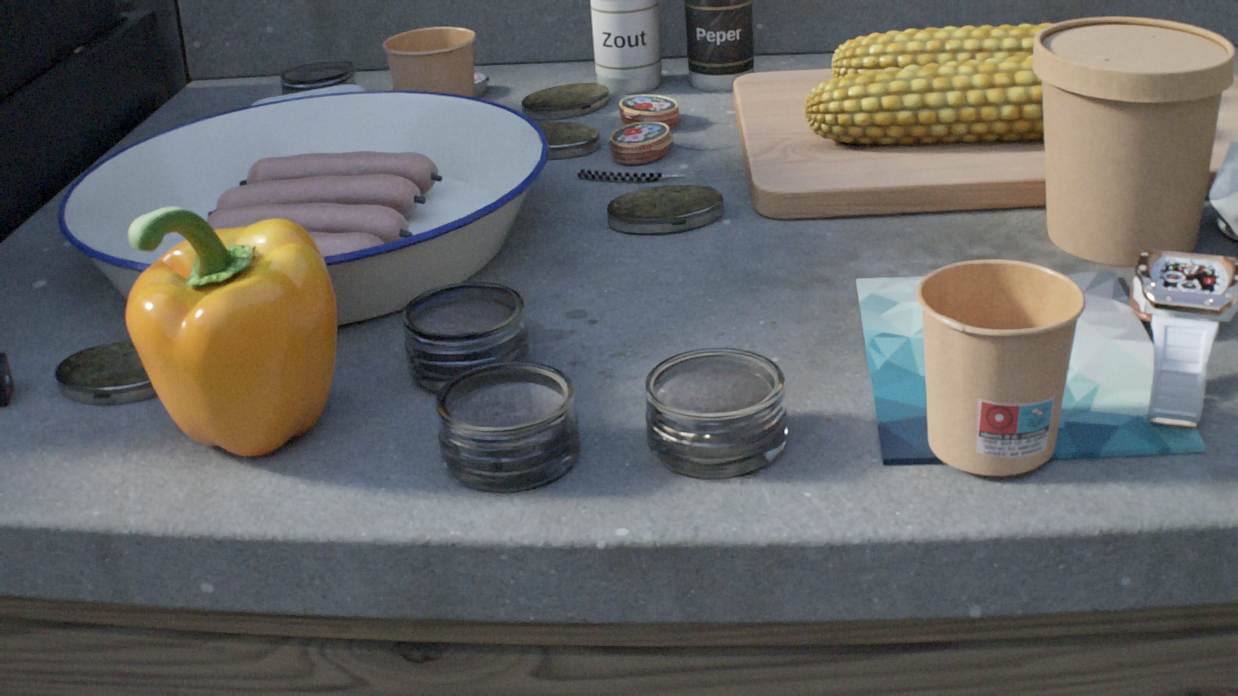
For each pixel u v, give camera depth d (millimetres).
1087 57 650
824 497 502
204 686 565
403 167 784
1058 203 678
